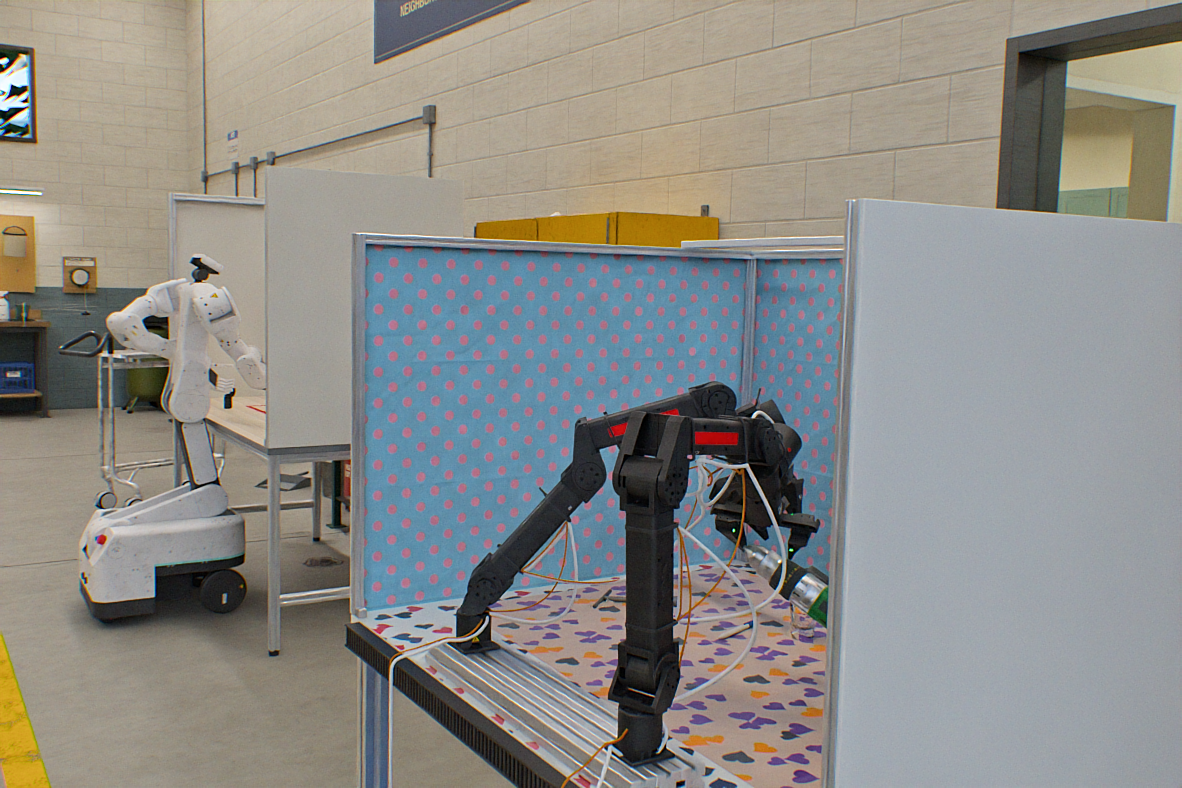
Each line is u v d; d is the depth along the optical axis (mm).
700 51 4388
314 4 8230
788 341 2640
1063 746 1298
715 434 1581
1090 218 1236
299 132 8621
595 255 2504
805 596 1765
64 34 11068
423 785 3129
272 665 4060
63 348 6383
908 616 1141
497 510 2432
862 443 1084
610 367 2552
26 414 10886
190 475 4757
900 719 1148
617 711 1683
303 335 4085
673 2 4527
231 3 10138
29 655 4117
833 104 3785
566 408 2501
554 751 1612
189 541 4546
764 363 2715
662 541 1496
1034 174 3243
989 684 1218
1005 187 3207
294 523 6382
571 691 1772
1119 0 2909
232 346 4569
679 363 2654
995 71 3234
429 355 2315
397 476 2302
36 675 3916
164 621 4545
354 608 2260
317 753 3323
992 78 3243
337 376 4165
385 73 7123
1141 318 1302
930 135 3439
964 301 1142
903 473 1118
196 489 4730
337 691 3820
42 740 3380
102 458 6494
